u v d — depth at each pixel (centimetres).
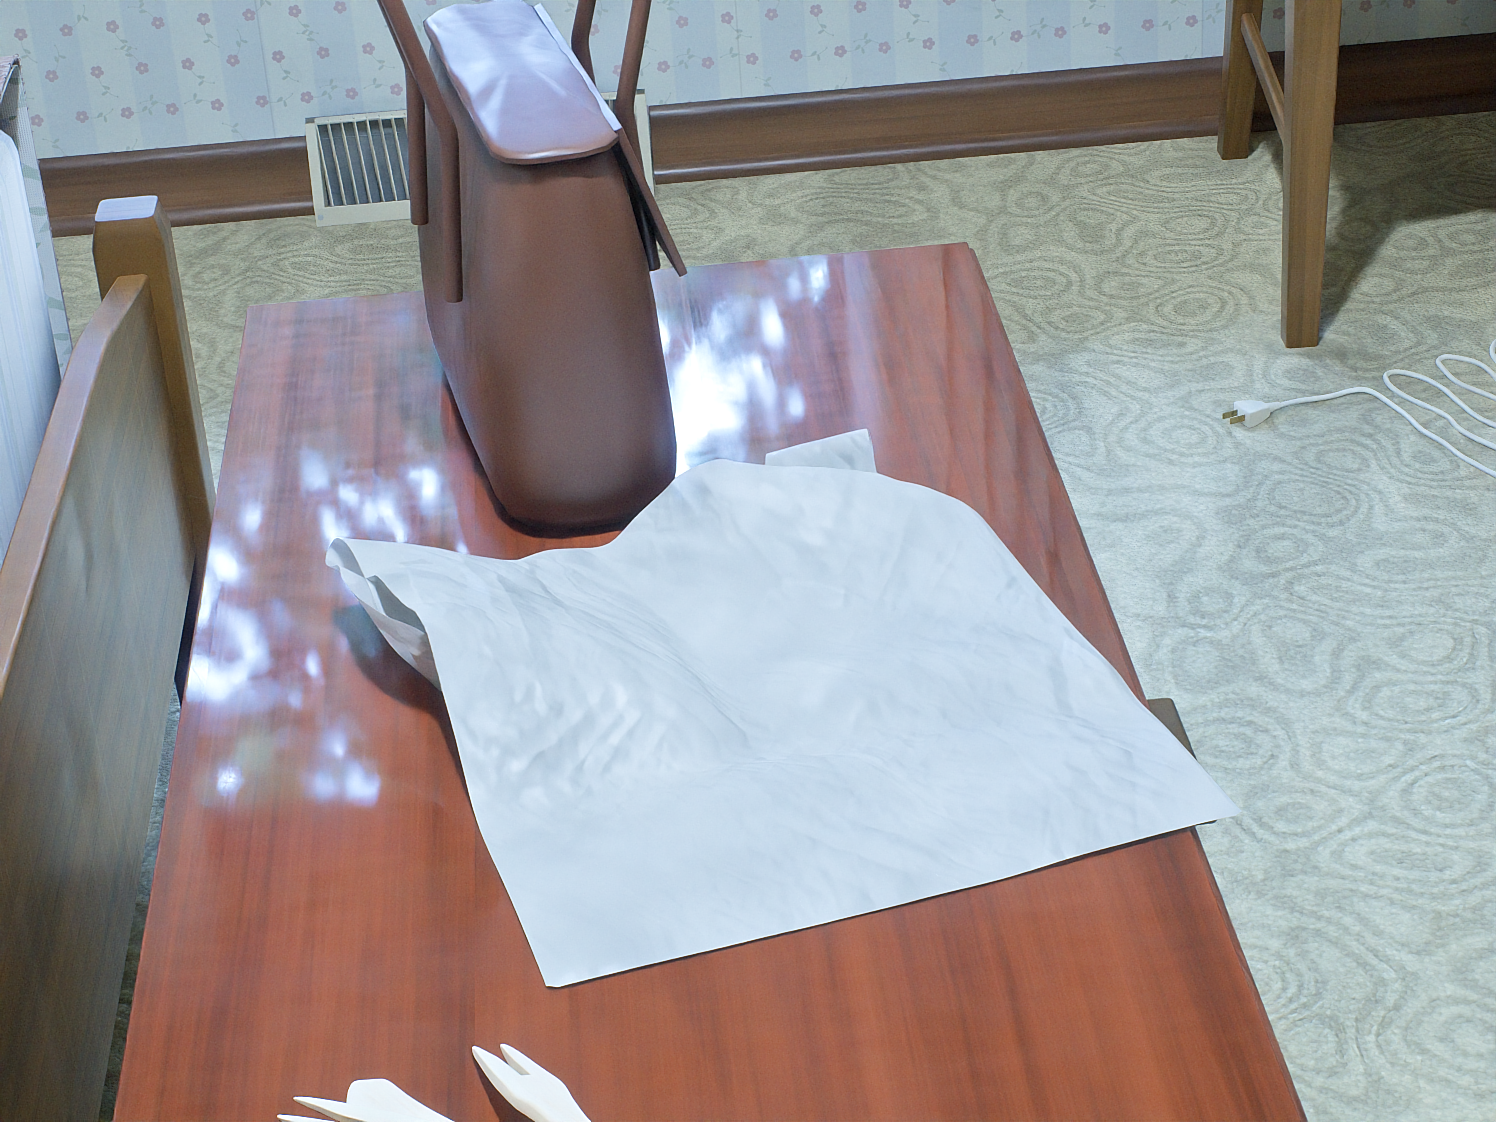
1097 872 124.7
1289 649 239.4
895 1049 115.2
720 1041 116.3
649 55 331.7
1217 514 260.0
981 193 328.3
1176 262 308.5
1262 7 318.2
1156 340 292.1
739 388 168.1
